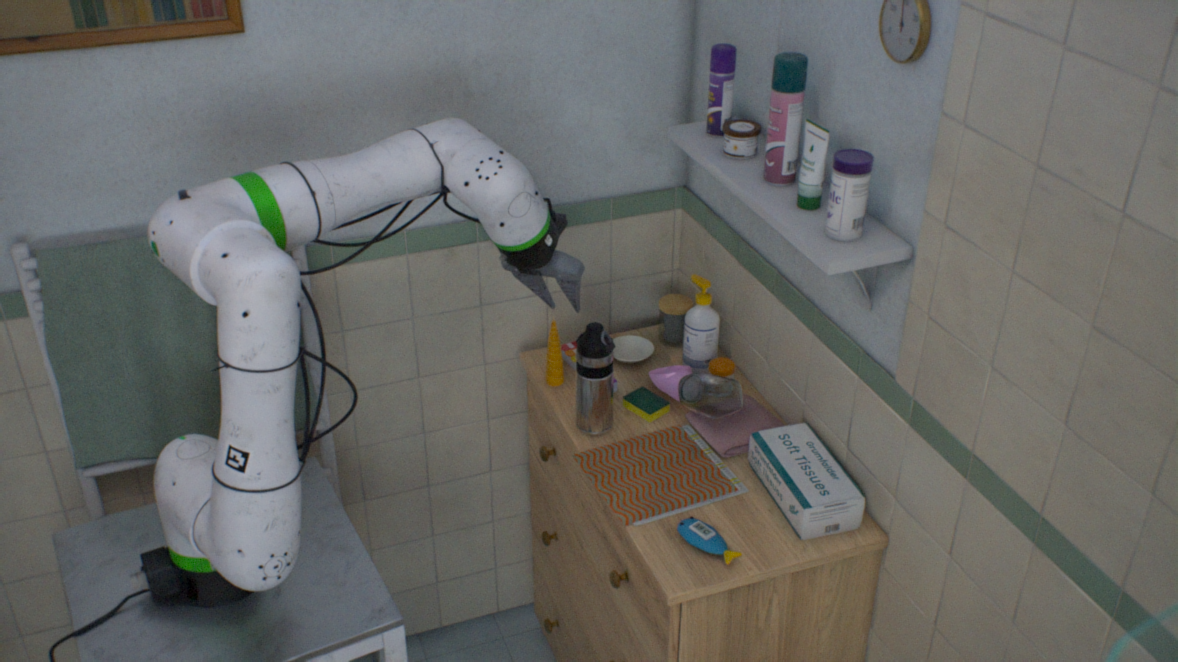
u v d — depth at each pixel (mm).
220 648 1785
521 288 2576
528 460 2831
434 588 2937
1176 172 1311
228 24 2085
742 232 2372
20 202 2132
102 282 2134
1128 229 1391
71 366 2190
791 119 1948
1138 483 1457
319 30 2156
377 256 2416
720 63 2122
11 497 2412
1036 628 1700
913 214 1803
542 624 2889
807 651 2132
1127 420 1451
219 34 2087
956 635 1899
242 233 1534
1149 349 1395
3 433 2336
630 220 2584
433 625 2999
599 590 2339
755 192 1992
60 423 2365
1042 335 1566
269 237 1588
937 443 1843
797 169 2071
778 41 2022
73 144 2112
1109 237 1421
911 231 1817
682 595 1921
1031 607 1701
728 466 2200
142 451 2325
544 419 2495
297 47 2158
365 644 1825
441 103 2306
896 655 2093
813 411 2214
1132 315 1410
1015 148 1547
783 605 2042
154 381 2269
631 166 2525
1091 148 1422
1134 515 1471
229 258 1494
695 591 1927
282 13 2119
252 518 1613
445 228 2437
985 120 1593
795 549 2005
